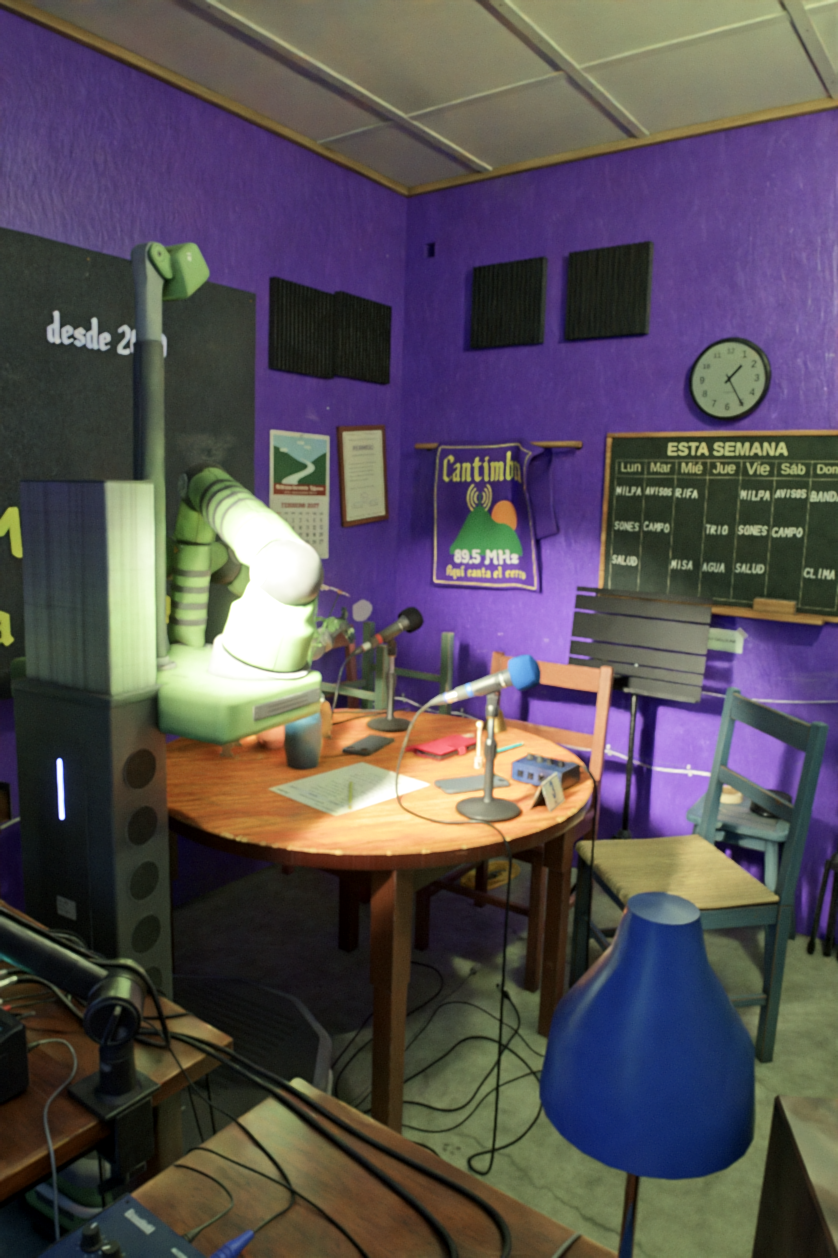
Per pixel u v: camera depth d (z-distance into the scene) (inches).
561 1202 65.15
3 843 91.32
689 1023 19.05
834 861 100.60
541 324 120.87
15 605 88.58
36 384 87.58
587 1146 19.20
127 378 96.21
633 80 94.78
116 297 93.81
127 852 53.50
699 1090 18.50
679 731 116.05
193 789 70.99
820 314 100.15
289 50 89.81
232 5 81.91
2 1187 29.53
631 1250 24.60
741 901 79.45
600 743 103.04
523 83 96.10
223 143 103.94
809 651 104.98
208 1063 37.22
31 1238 59.75
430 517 137.01
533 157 118.25
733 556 108.84
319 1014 89.31
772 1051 82.54
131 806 53.45
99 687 52.31
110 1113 32.66
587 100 100.26
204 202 102.81
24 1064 33.62
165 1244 25.16
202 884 115.27
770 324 103.65
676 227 109.12
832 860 101.30
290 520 120.58
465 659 135.80
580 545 122.01
